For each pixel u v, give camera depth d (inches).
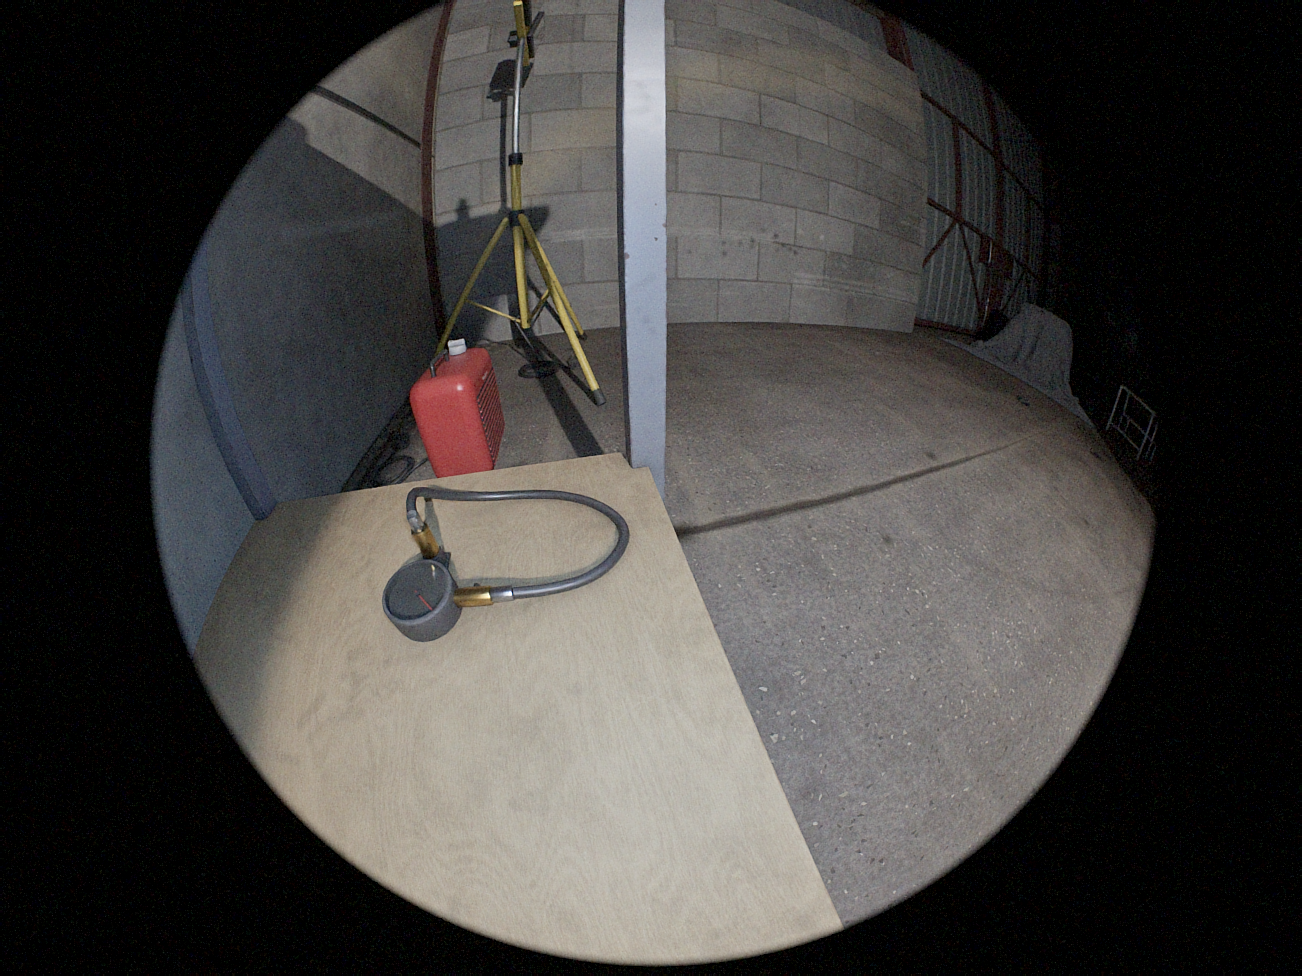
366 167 20.66
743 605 17.07
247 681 4.54
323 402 21.58
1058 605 12.01
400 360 37.84
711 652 8.92
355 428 27.01
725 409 35.68
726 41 34.01
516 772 5.78
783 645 14.93
